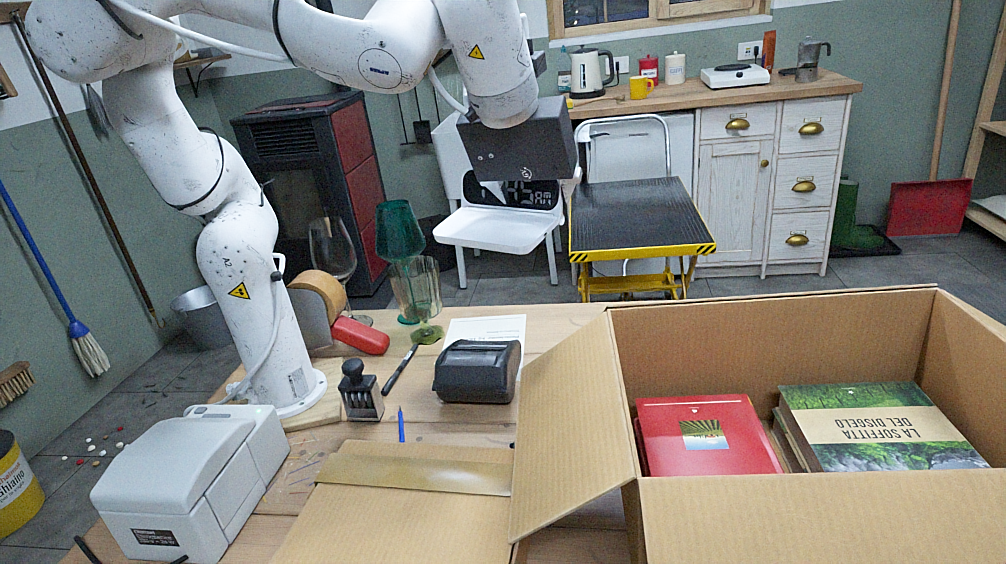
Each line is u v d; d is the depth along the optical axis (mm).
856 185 2783
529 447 604
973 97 2798
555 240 3328
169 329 2998
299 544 608
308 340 1030
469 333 1059
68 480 2113
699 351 721
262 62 3260
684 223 1931
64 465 2193
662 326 709
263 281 804
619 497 682
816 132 2427
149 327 2868
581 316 1064
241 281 786
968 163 2864
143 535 654
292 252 3030
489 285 3107
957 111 2836
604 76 3013
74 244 2481
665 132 2447
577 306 1099
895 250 2878
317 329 1015
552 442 581
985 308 811
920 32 2706
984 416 592
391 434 835
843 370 716
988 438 589
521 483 568
